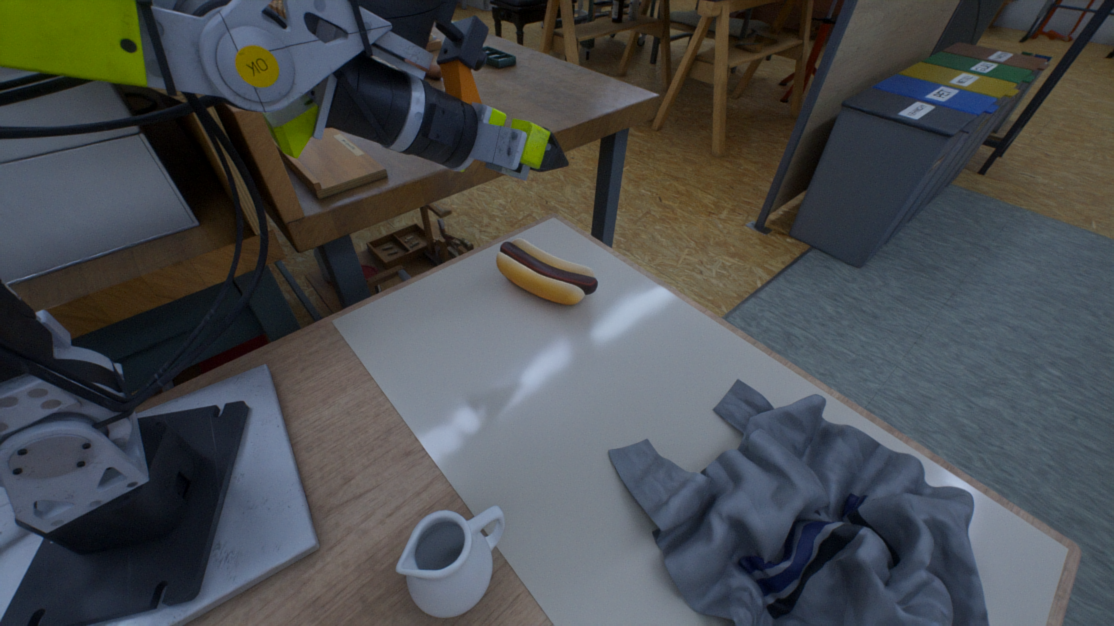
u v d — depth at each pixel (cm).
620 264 66.5
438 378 51.2
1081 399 141.3
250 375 49.6
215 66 23.3
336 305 139.7
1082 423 135.1
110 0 20.3
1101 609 100.7
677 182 235.0
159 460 36.2
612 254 68.4
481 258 67.0
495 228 202.4
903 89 172.1
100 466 31.2
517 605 35.7
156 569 35.1
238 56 23.5
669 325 57.8
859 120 161.1
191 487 39.5
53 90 25.7
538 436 46.2
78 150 41.5
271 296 57.0
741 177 240.0
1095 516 115.4
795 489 35.2
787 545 35.6
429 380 51.0
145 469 34.5
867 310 168.5
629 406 49.0
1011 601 36.4
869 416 48.7
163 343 52.9
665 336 56.4
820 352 153.3
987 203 225.3
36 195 41.3
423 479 42.9
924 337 159.1
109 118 41.7
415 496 41.7
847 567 31.9
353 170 60.5
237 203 33.7
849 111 162.1
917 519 32.3
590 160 251.0
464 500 41.4
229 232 50.3
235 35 23.0
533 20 331.6
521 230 72.5
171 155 63.1
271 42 24.1
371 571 37.2
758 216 202.1
